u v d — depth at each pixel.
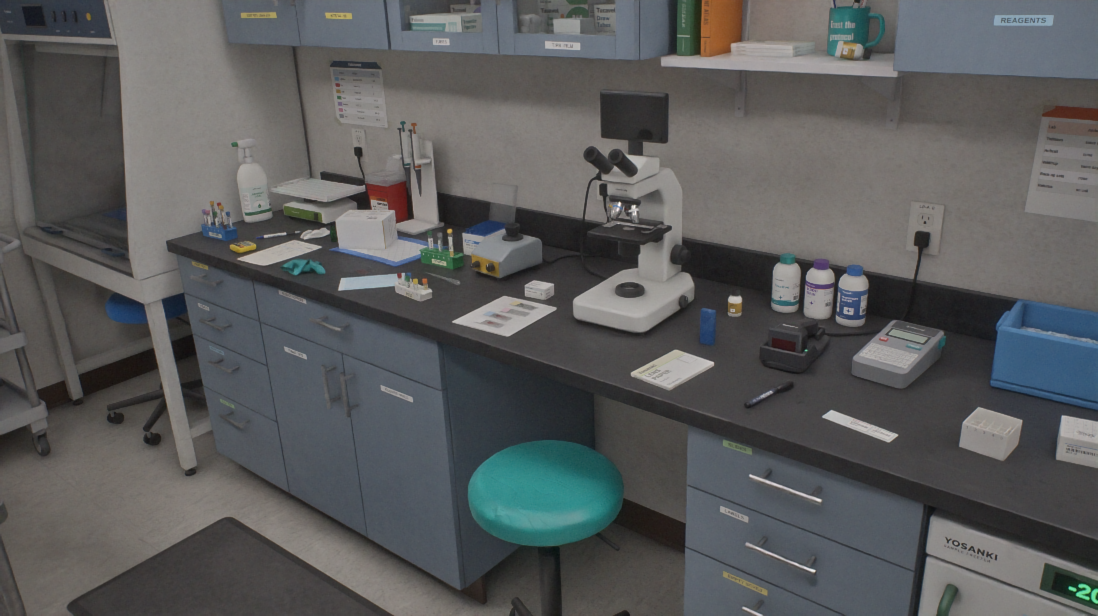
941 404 1.613
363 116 3.018
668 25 1.948
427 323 2.081
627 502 2.762
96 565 2.717
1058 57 1.375
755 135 2.097
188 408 3.682
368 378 2.355
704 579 1.783
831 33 1.806
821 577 1.593
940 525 1.406
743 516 1.666
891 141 1.895
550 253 2.543
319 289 2.335
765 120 2.068
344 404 2.392
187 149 2.909
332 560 2.693
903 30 1.510
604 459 1.995
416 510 2.403
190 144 2.913
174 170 2.888
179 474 3.196
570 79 2.400
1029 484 1.364
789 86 2.005
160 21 2.754
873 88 1.745
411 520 2.436
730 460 1.646
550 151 2.526
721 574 1.749
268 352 2.667
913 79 1.827
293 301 2.482
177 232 2.941
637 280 2.141
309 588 2.561
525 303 2.167
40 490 3.133
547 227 2.588
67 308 3.712
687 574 1.810
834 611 1.600
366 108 2.995
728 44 1.956
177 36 2.805
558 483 1.904
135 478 3.182
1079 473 1.387
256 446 2.918
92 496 3.082
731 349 1.875
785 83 2.009
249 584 2.589
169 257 2.937
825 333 1.912
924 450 1.469
